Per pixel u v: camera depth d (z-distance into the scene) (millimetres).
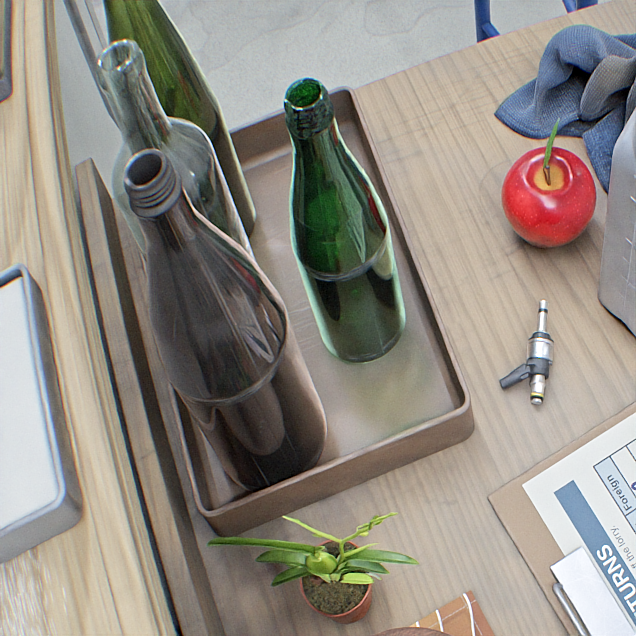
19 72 327
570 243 830
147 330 807
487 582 734
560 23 917
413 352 791
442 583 734
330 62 1926
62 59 896
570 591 724
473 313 808
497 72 894
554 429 774
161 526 685
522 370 781
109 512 258
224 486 754
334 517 751
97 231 771
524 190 770
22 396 264
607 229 717
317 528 748
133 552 255
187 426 746
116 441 277
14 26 338
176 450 770
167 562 676
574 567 730
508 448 769
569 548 738
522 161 781
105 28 1999
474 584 734
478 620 721
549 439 771
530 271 821
